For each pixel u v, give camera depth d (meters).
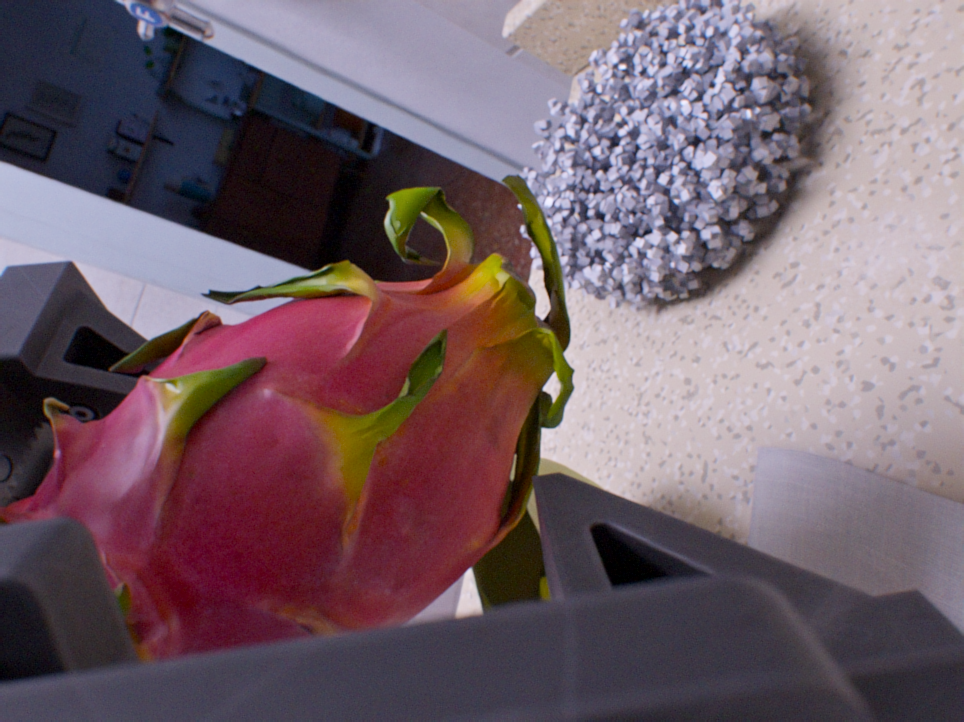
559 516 0.088
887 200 0.204
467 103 0.513
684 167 0.239
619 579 0.086
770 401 0.219
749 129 0.223
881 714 0.058
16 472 0.161
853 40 0.233
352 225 4.488
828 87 0.236
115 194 4.072
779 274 0.231
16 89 4.000
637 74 0.281
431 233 3.151
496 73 0.469
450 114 0.533
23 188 1.308
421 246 3.217
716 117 0.234
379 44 0.466
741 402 0.229
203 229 4.100
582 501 0.090
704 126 0.228
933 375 0.178
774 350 0.223
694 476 0.237
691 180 0.232
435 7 0.418
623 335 0.293
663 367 0.266
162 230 1.419
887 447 0.183
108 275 1.435
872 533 0.179
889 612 0.062
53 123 4.077
